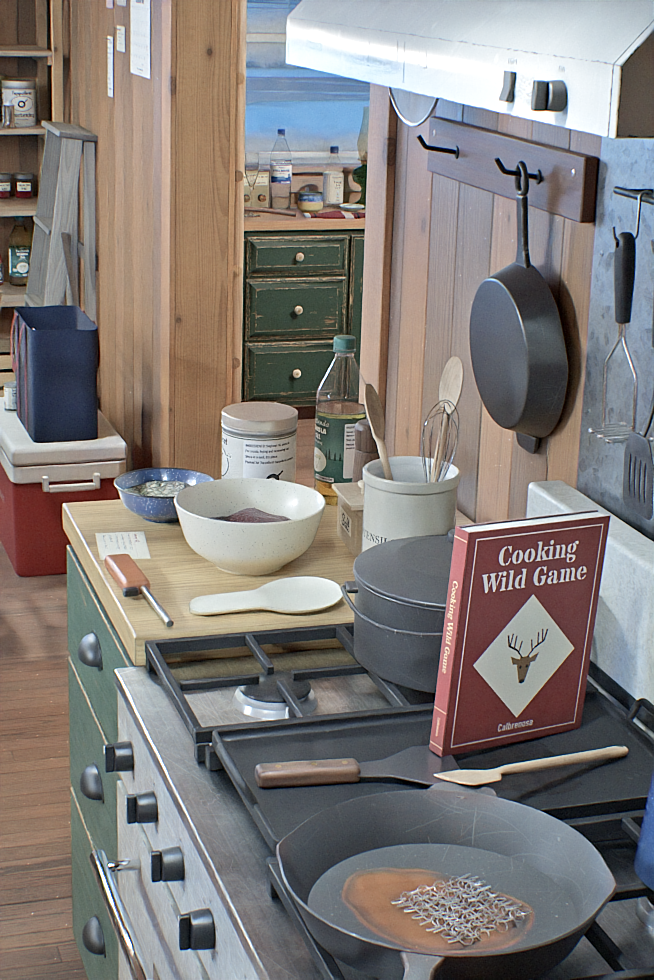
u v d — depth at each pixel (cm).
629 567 212.8
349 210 688.4
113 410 590.3
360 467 276.8
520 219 246.3
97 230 599.0
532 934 161.6
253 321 670.5
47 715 422.0
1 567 521.9
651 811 170.4
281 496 266.5
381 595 215.7
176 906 204.5
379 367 318.8
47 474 505.7
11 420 531.8
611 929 171.3
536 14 149.6
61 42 627.2
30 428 511.3
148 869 217.1
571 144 240.1
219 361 496.3
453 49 160.9
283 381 681.1
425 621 212.8
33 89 641.5
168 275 485.6
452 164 276.5
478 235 274.0
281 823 183.1
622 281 212.1
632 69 130.1
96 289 607.9
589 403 238.5
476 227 274.6
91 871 281.0
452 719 195.8
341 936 153.2
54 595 500.6
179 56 467.6
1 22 659.1
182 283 486.4
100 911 274.7
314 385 685.5
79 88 616.8
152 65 497.5
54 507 510.0
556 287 247.8
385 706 221.2
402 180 305.6
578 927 153.9
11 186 678.3
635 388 213.3
